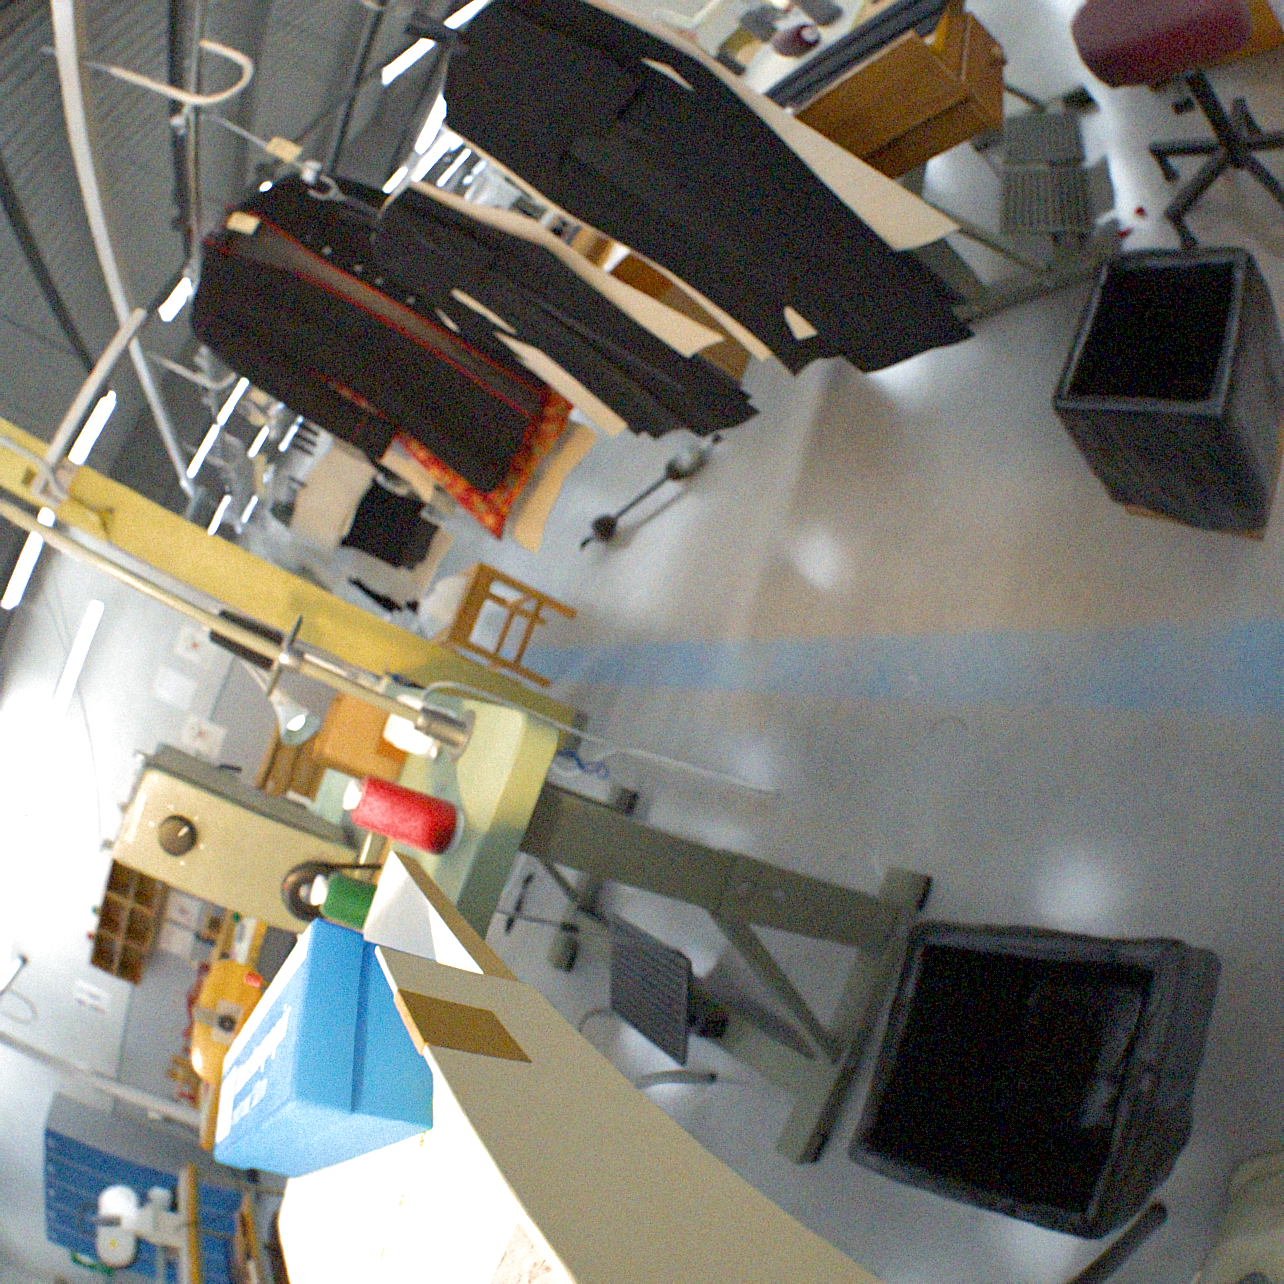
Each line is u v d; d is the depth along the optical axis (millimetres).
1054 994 773
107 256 1175
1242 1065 505
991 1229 643
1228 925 617
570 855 740
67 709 3552
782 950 1240
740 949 879
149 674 3896
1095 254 1160
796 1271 122
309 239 1336
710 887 836
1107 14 702
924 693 1241
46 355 6728
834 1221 837
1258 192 829
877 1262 735
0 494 486
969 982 711
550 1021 276
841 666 1459
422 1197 272
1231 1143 457
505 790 618
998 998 757
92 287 7008
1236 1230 275
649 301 1173
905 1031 640
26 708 3373
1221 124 748
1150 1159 390
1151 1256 441
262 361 1345
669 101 714
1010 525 1217
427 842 627
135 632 3844
